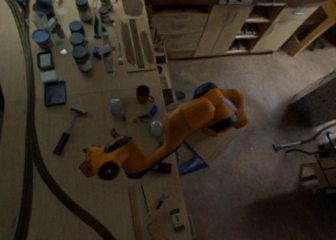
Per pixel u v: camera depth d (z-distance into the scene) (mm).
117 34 1368
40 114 1098
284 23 2300
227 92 803
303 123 2573
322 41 3231
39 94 1139
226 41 2427
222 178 2157
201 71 2647
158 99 1237
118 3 1488
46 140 1052
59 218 928
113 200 992
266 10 2301
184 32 2139
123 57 1314
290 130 2504
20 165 987
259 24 2462
